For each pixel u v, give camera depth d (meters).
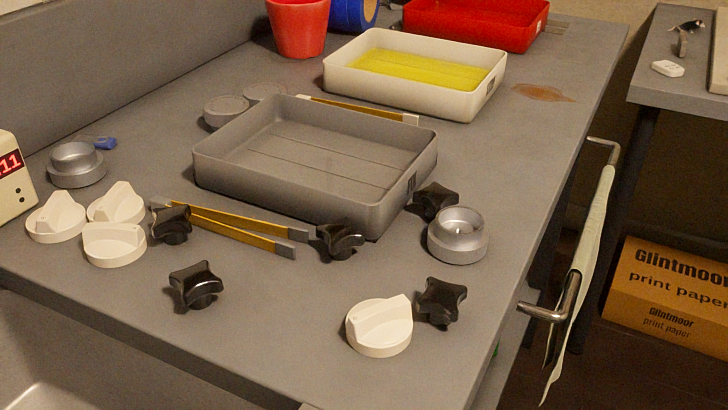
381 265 0.583
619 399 1.535
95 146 0.752
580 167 1.994
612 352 1.662
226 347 0.497
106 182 0.695
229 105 0.786
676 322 1.653
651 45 1.363
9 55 0.681
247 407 0.499
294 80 0.936
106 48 0.799
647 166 1.890
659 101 1.179
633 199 1.968
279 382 0.469
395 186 0.611
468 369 0.481
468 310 0.535
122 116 0.830
